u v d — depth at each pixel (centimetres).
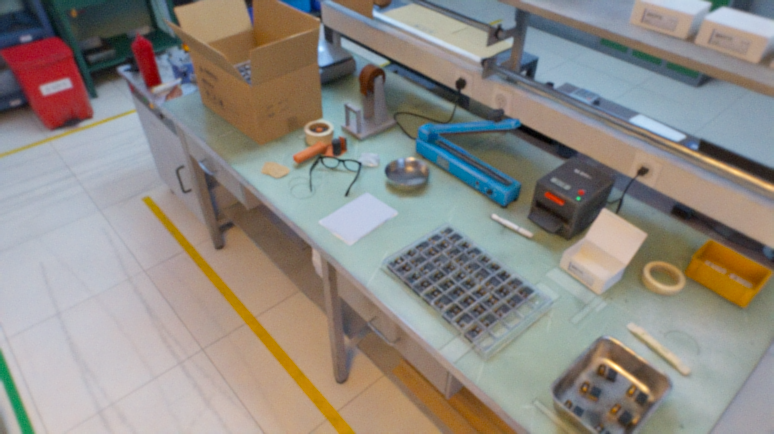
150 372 214.6
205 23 201.3
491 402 118.3
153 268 257.2
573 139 169.7
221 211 267.0
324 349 223.7
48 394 206.8
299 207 166.4
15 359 218.5
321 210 165.5
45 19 339.4
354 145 192.8
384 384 211.8
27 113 363.6
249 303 241.8
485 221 162.5
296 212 164.6
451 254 151.3
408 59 212.5
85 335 227.6
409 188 170.9
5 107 349.6
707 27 114.5
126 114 364.1
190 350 222.6
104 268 256.9
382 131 200.1
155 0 423.6
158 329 230.4
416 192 172.8
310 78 192.8
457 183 176.6
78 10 391.2
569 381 119.0
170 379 212.3
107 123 355.3
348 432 196.7
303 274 228.6
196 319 234.6
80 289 246.8
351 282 155.1
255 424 198.6
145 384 210.6
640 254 152.7
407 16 271.9
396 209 166.3
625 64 432.1
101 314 236.1
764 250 164.2
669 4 119.8
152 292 245.9
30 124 353.1
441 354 126.5
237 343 225.5
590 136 164.4
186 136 216.2
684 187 148.7
